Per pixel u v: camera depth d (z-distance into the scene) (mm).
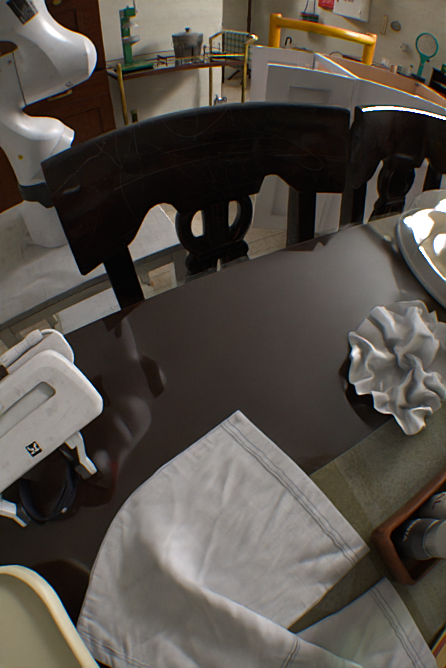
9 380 230
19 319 492
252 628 204
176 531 262
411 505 250
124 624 216
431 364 353
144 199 406
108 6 942
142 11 1052
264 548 259
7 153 388
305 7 1895
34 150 392
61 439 255
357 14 1455
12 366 241
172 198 432
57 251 554
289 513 275
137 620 219
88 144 308
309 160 458
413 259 426
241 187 472
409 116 485
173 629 216
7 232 597
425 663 162
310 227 573
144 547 247
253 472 296
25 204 493
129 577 242
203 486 290
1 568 185
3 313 484
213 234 518
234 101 2662
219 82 1694
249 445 310
